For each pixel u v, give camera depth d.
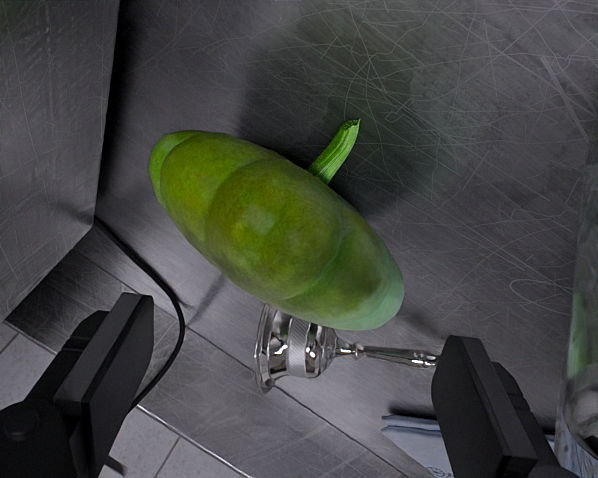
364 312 0.163
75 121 0.230
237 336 0.490
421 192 0.219
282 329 0.318
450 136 0.189
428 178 0.211
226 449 0.510
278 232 0.152
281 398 0.556
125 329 0.102
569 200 0.186
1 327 0.472
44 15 0.155
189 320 0.524
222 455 0.506
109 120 0.295
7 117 0.175
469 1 0.148
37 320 0.482
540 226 0.202
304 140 0.229
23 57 0.160
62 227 0.323
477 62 0.162
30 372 0.468
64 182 0.270
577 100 0.156
